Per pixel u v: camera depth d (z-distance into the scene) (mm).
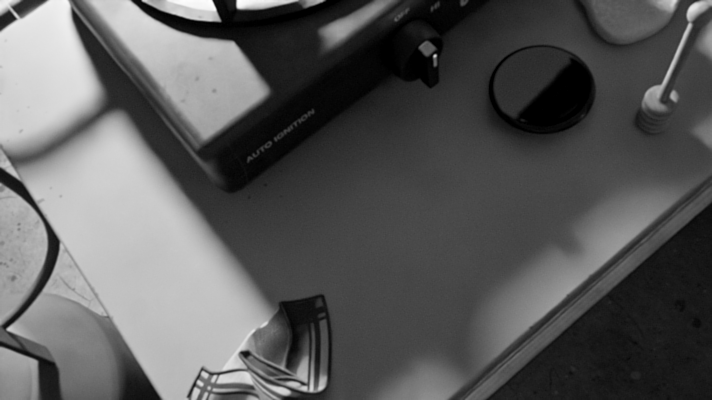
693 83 463
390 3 432
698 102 457
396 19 432
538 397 1112
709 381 1086
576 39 490
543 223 439
